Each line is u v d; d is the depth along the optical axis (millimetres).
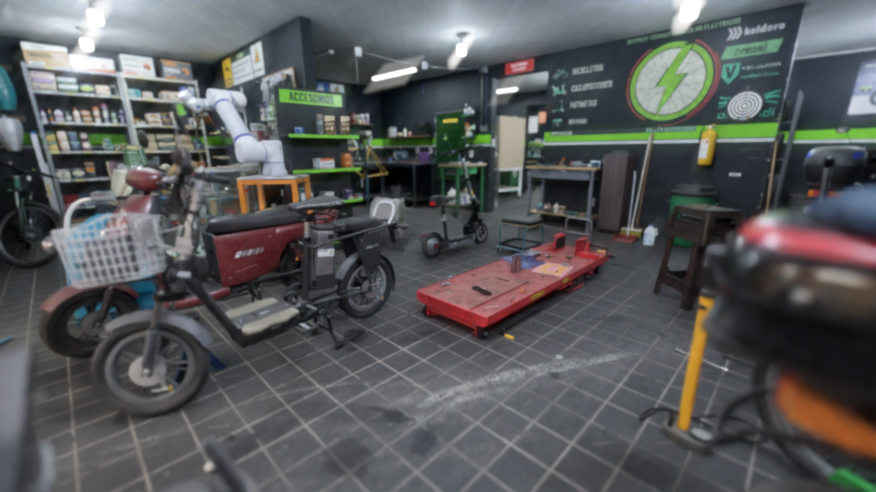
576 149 5244
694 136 4261
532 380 1800
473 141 6485
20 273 3465
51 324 1847
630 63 4574
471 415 1566
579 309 2589
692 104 4217
